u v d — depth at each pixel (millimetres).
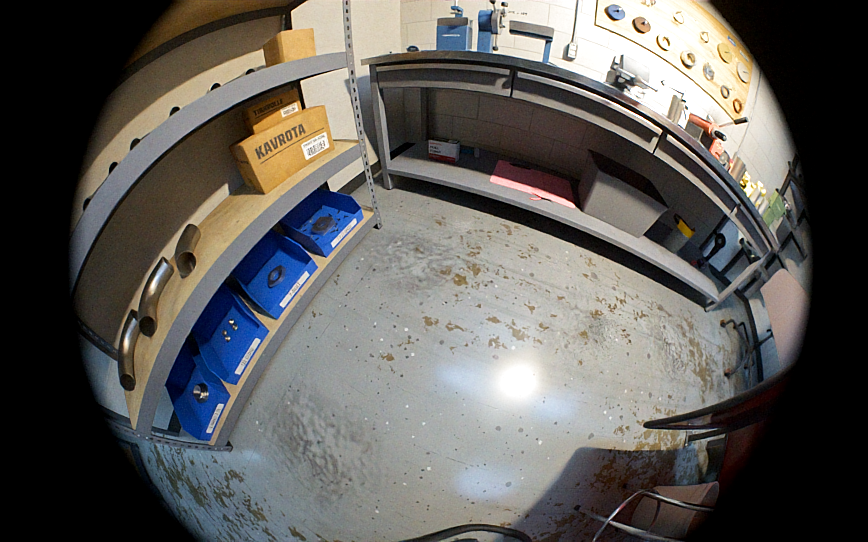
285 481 350
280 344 729
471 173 1253
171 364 203
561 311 872
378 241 1119
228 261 411
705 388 419
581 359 722
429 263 1034
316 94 782
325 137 674
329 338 775
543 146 1333
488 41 616
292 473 386
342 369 701
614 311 855
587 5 389
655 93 582
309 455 458
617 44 504
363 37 775
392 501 388
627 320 816
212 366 421
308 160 655
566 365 713
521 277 990
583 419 558
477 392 670
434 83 770
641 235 928
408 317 856
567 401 617
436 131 1606
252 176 506
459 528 304
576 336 790
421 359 748
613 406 564
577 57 730
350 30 403
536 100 664
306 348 736
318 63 404
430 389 677
